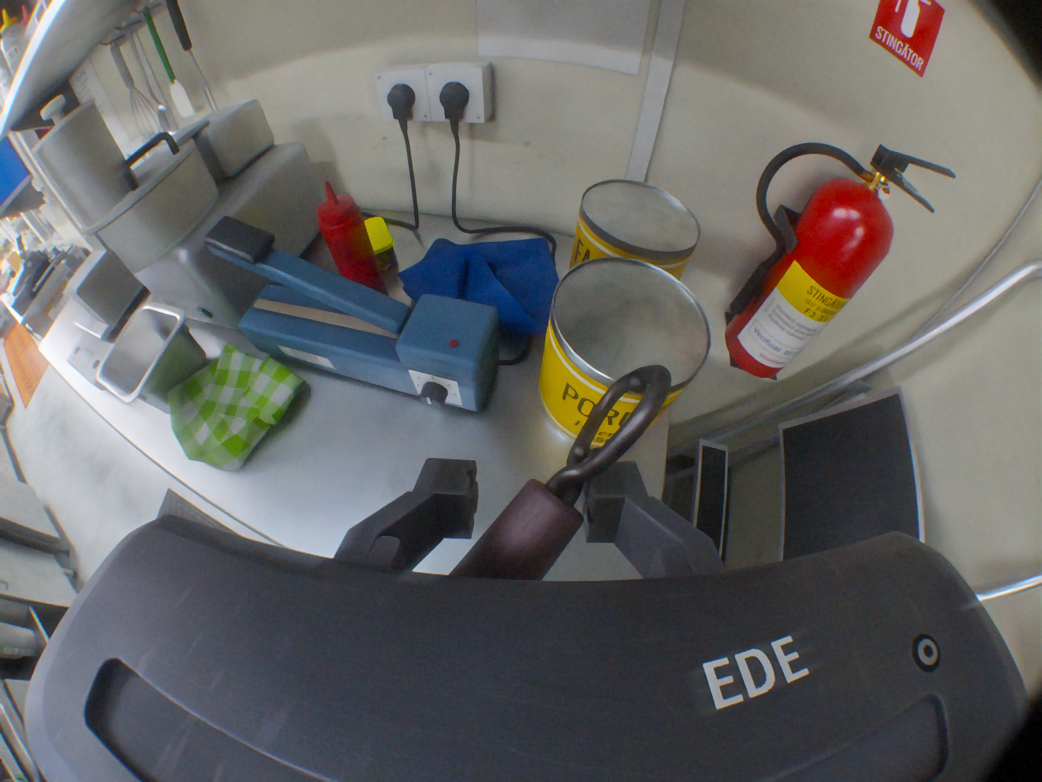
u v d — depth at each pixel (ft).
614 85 1.141
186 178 1.055
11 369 5.874
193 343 1.459
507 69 1.209
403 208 2.091
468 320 1.174
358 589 0.175
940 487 0.940
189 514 3.917
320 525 1.206
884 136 0.693
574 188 1.661
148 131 1.694
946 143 0.467
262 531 1.189
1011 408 0.487
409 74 1.208
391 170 1.851
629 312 1.009
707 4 0.693
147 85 1.186
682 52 0.909
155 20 0.863
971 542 0.599
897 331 1.390
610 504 0.280
